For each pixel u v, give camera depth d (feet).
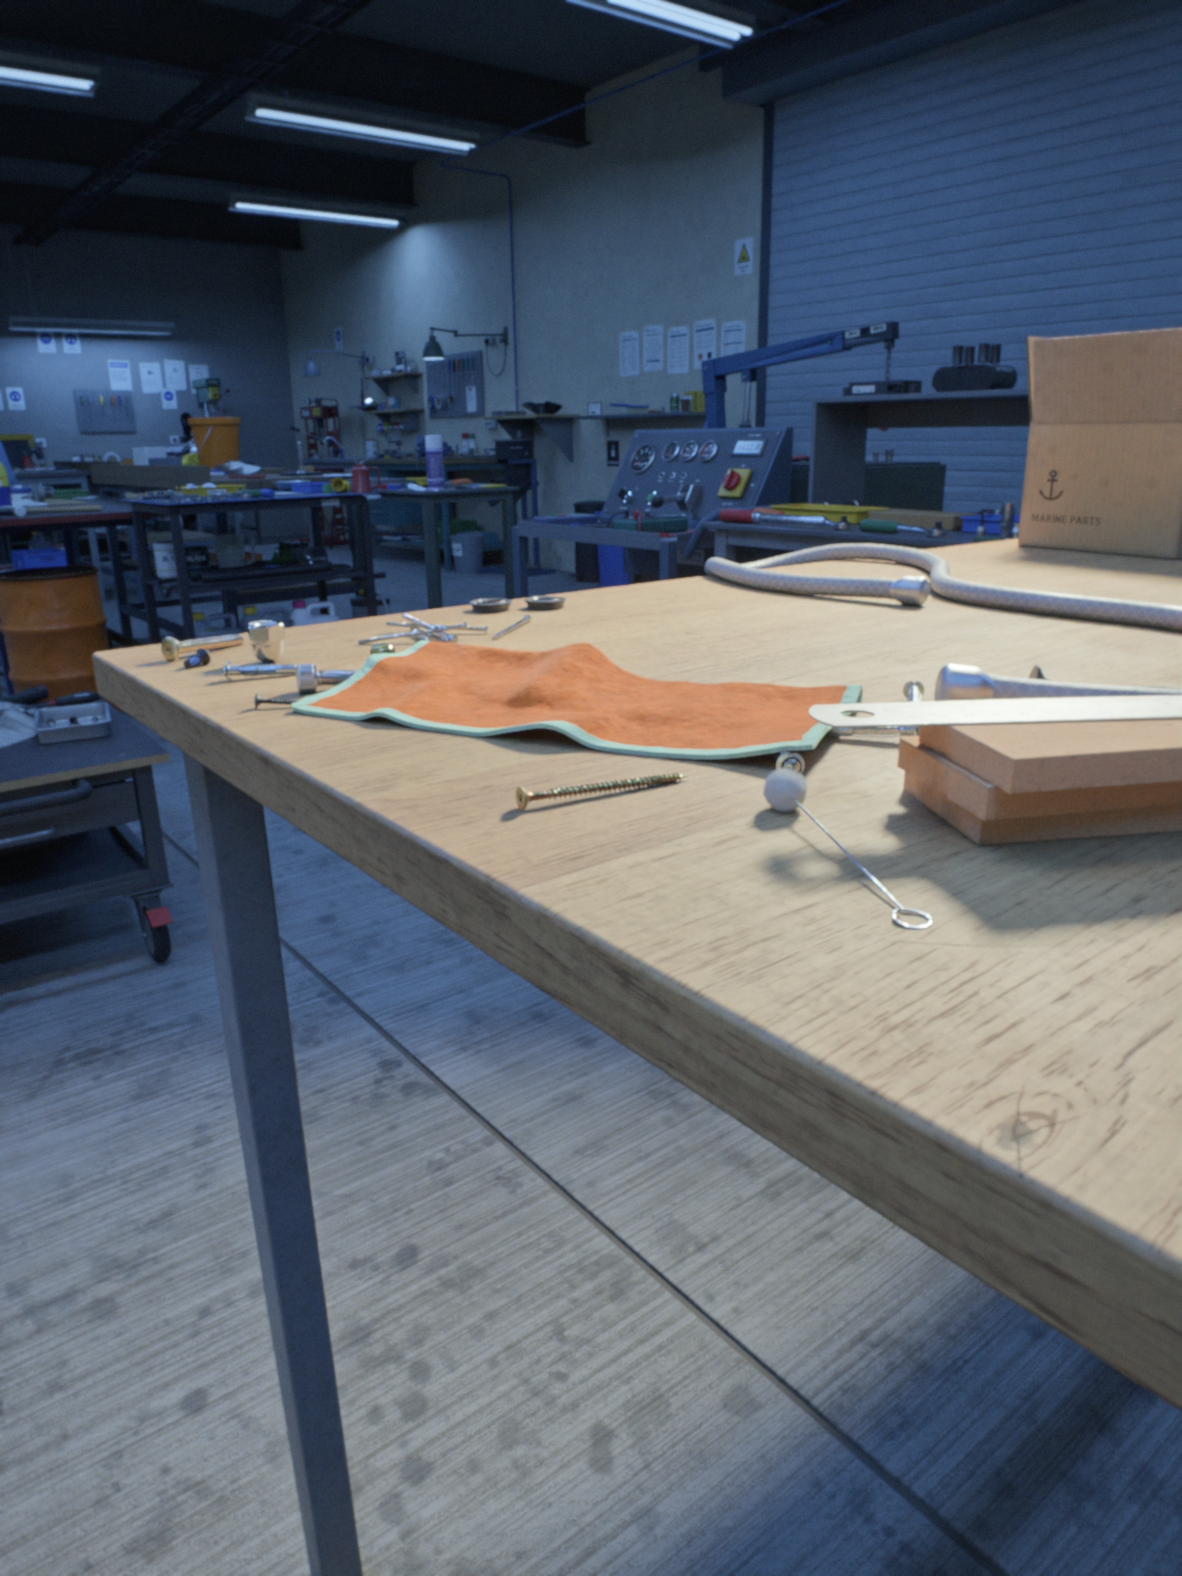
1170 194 14.615
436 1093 5.694
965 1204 0.672
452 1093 5.726
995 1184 0.650
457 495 13.566
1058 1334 4.077
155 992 6.784
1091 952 0.907
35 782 6.388
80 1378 3.942
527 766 1.452
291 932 7.599
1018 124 16.073
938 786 1.197
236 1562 3.271
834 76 18.130
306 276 36.584
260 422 39.001
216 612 22.256
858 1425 3.716
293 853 9.066
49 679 12.875
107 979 6.956
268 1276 2.776
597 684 1.783
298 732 1.641
